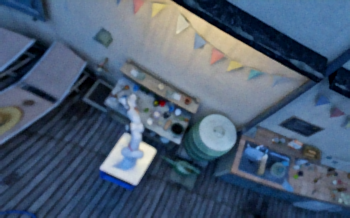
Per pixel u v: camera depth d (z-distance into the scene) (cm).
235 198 371.4
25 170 272.2
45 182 272.9
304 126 328.6
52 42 330.6
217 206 348.5
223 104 328.0
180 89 326.1
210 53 266.2
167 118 326.5
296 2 210.1
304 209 415.4
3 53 282.5
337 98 280.3
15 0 265.1
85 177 288.1
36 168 275.6
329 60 244.7
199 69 287.9
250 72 263.9
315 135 343.0
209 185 364.5
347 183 402.6
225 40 249.9
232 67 261.3
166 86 318.0
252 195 389.2
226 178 362.8
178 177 344.4
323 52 239.4
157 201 311.2
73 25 290.6
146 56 294.5
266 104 309.2
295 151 349.6
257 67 267.1
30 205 264.4
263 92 293.8
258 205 382.0
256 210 374.4
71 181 281.0
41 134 291.2
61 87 299.1
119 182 293.0
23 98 283.5
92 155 303.2
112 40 288.2
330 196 370.6
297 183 360.5
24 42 289.3
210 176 375.7
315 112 304.4
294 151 348.8
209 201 347.7
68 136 301.6
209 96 321.8
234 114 340.2
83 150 301.4
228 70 264.8
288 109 308.7
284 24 225.8
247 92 299.4
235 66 260.2
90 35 295.8
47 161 281.4
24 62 305.4
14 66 300.0
